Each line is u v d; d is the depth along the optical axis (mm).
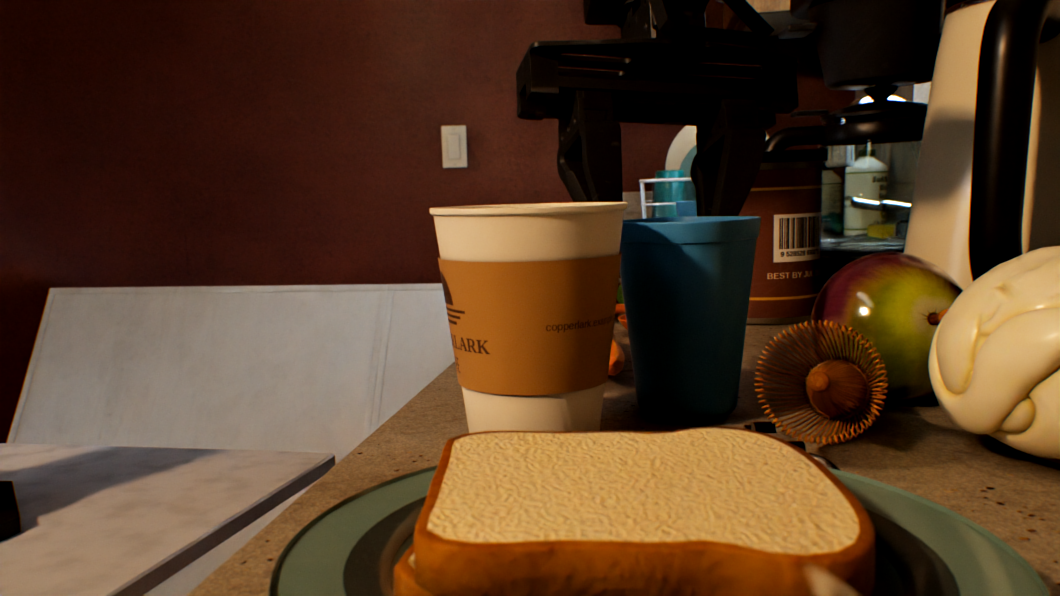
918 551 268
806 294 785
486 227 391
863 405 422
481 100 2594
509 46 2565
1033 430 373
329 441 1919
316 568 263
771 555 215
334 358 1987
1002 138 469
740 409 496
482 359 407
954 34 563
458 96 2601
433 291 2010
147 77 2721
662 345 463
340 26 2624
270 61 2665
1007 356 366
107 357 2070
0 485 642
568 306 397
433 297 2004
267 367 2003
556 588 222
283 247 2729
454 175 2631
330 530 290
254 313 2057
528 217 386
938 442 430
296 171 2694
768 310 778
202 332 2058
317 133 2672
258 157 2705
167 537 556
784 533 228
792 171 767
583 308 401
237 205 2732
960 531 280
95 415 2022
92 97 2751
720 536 226
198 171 2735
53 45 2747
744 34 488
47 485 668
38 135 2788
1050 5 481
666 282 455
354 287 2042
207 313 2074
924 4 882
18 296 2861
